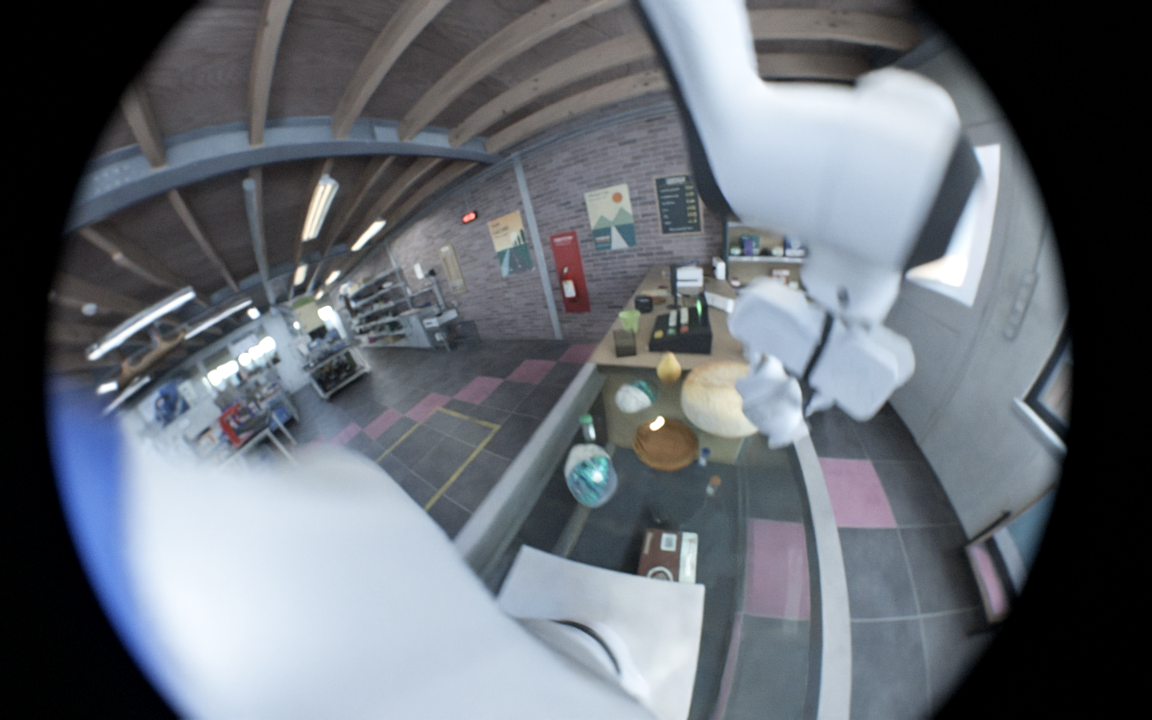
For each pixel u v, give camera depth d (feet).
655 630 0.656
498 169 8.229
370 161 5.267
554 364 9.730
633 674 0.454
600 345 3.268
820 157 0.175
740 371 1.581
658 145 5.636
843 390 0.504
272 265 8.196
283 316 21.895
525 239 9.765
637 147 5.948
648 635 0.645
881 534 1.600
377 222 9.465
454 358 13.007
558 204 8.292
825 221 0.231
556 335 11.821
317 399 13.332
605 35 2.557
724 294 4.124
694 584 0.779
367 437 7.854
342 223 7.892
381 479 0.286
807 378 0.618
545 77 3.772
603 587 0.883
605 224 7.978
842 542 1.951
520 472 1.706
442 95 3.369
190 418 6.553
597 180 7.170
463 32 1.994
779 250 5.136
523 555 1.101
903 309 2.780
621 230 7.847
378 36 1.396
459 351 13.839
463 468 5.798
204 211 2.022
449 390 9.775
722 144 0.300
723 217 0.476
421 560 0.172
